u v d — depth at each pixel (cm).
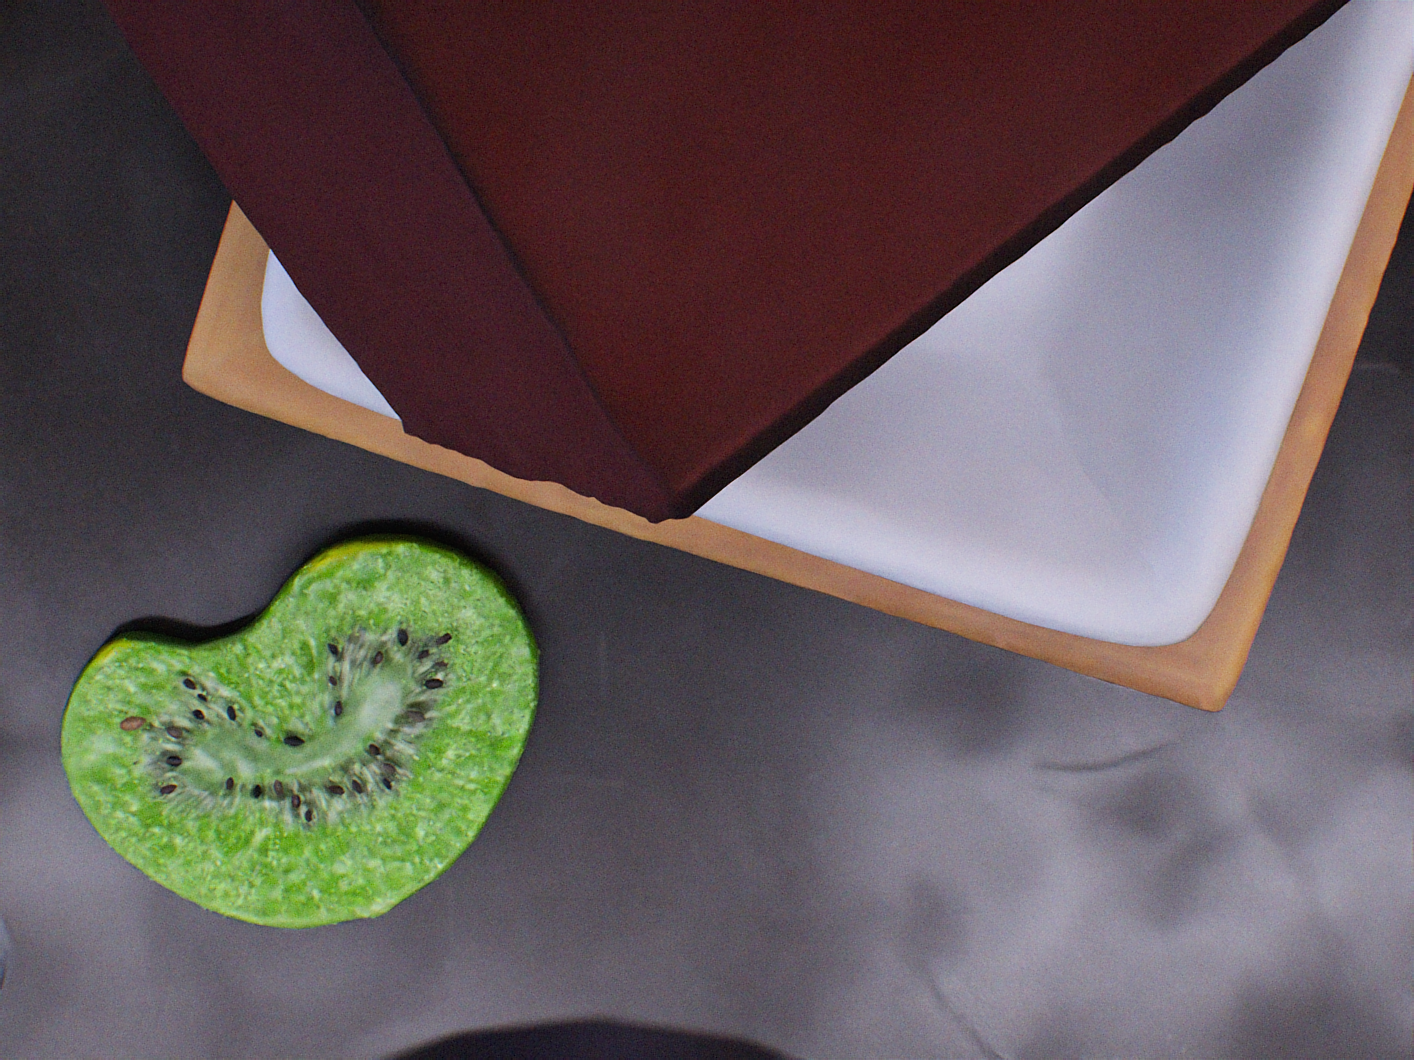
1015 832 33.5
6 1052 33.4
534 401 23.9
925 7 23.3
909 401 29.5
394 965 33.4
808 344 23.3
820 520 28.0
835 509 28.0
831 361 23.4
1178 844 33.5
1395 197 29.1
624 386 22.7
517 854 33.3
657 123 22.5
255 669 32.4
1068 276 30.3
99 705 32.4
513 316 23.0
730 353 23.0
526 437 24.7
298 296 27.6
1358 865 33.6
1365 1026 33.9
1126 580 28.3
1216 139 29.0
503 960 33.5
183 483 32.6
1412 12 27.4
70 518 32.6
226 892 32.7
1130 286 29.6
